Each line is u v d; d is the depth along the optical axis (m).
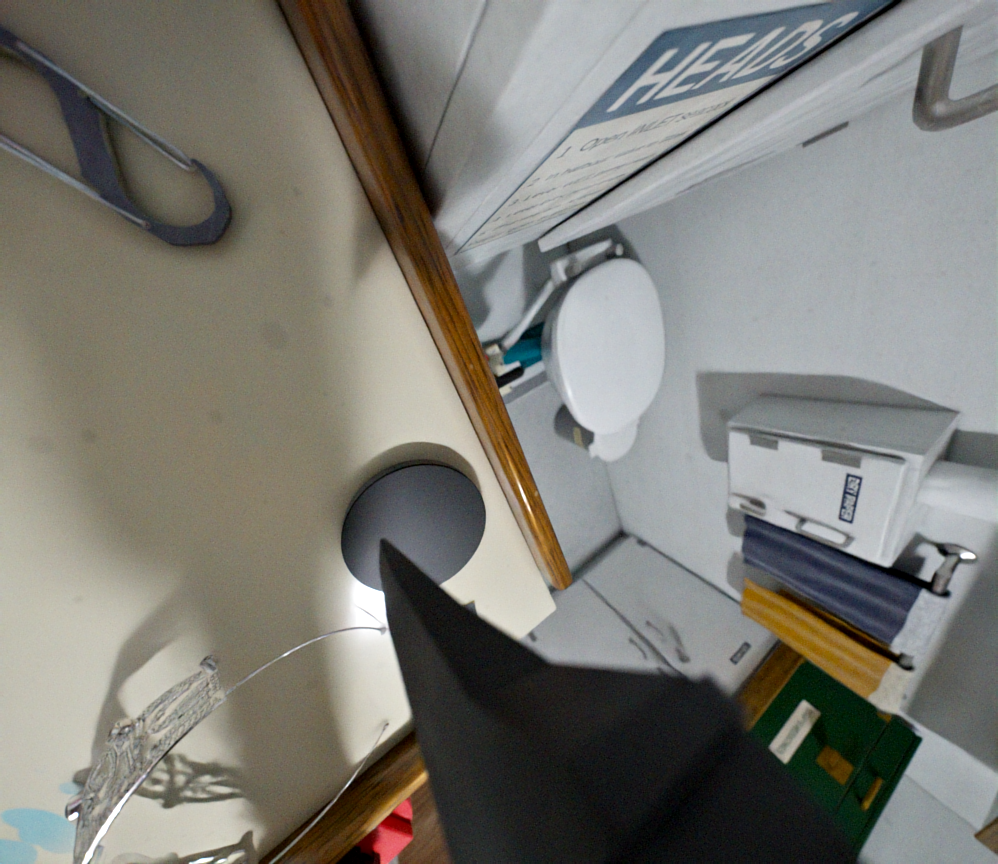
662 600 1.277
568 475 1.415
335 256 0.139
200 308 0.124
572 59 0.075
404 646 0.069
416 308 0.160
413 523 0.179
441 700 0.053
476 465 0.201
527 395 1.201
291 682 0.182
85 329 0.112
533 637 1.347
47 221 0.102
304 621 0.176
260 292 0.131
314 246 0.135
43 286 0.105
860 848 0.702
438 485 0.180
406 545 0.180
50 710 0.135
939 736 0.782
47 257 0.104
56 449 0.116
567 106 0.096
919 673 0.747
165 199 0.112
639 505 1.434
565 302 0.635
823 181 0.493
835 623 0.804
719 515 1.041
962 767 0.772
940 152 0.399
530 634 1.363
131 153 0.106
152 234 0.113
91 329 0.112
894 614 0.653
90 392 0.116
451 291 0.139
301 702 0.189
